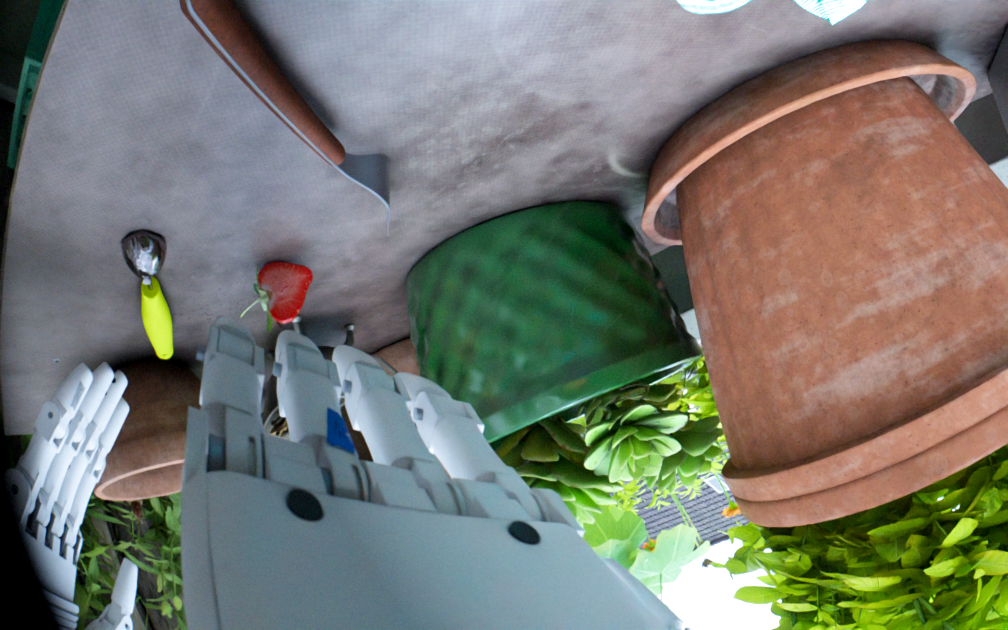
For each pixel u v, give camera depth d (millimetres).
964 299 324
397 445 60
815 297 313
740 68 314
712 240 344
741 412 323
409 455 60
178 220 66
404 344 342
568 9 183
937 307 316
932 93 510
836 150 348
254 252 123
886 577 251
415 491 50
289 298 144
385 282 250
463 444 80
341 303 224
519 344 265
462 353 249
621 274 347
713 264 341
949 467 274
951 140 409
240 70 64
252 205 108
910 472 272
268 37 76
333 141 124
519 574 51
